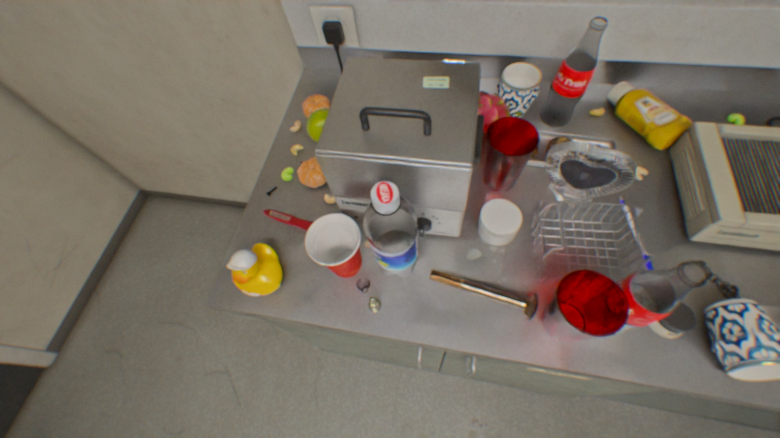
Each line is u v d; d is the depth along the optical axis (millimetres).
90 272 1545
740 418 1063
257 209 677
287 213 667
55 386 1390
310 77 840
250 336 1415
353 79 513
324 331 788
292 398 1295
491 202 587
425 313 557
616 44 633
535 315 541
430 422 1221
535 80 690
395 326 552
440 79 497
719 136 578
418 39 696
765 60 610
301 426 1250
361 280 558
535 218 608
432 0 627
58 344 1447
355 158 454
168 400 1329
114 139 1359
